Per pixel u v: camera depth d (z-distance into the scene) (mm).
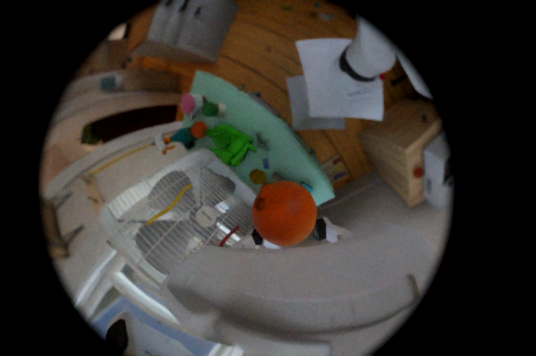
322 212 911
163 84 690
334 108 239
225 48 464
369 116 175
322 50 114
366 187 576
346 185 809
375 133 321
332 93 209
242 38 362
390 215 292
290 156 332
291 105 664
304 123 710
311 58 156
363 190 602
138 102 557
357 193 650
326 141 712
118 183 265
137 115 690
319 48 113
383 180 439
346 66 84
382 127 274
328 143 712
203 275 60
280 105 711
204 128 366
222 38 368
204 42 328
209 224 294
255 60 505
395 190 295
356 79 96
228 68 617
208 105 255
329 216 800
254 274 52
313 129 711
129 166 325
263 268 55
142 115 751
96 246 110
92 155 172
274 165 382
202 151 446
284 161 354
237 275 55
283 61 443
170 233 237
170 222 246
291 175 374
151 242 192
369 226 407
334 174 803
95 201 158
